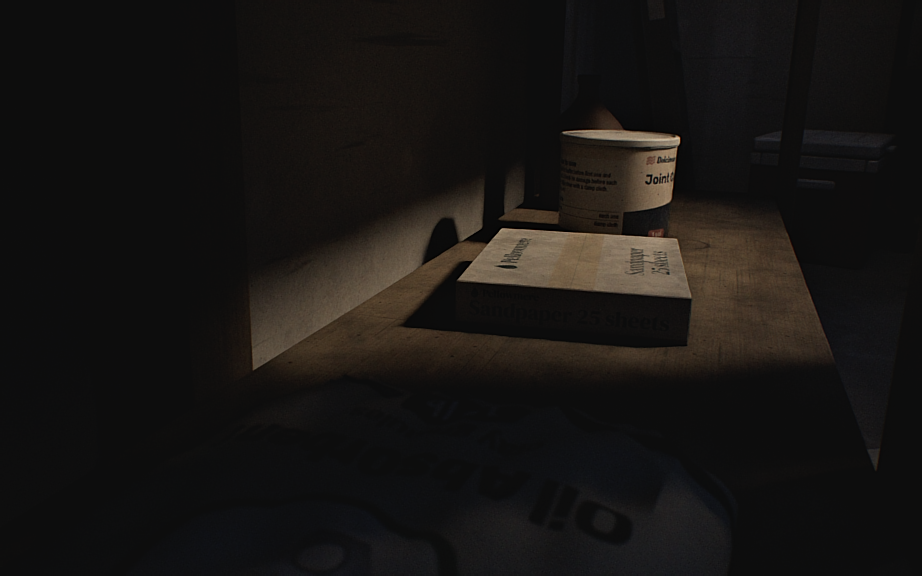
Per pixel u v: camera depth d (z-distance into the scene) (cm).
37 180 54.6
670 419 62.6
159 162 59.1
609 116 153.9
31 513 47.9
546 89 185.0
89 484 51.3
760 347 79.6
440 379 69.8
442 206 136.5
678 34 256.9
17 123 52.6
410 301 93.1
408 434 40.2
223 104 63.4
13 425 54.8
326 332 81.6
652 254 97.0
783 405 65.7
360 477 35.4
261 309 84.0
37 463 57.2
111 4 59.5
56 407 58.3
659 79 221.9
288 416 42.3
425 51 121.6
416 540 30.5
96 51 58.5
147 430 68.4
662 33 219.2
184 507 32.5
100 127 59.7
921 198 232.5
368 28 101.8
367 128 104.6
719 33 273.9
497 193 170.0
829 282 195.4
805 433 60.6
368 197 107.1
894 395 53.1
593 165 120.9
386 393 47.4
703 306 93.3
